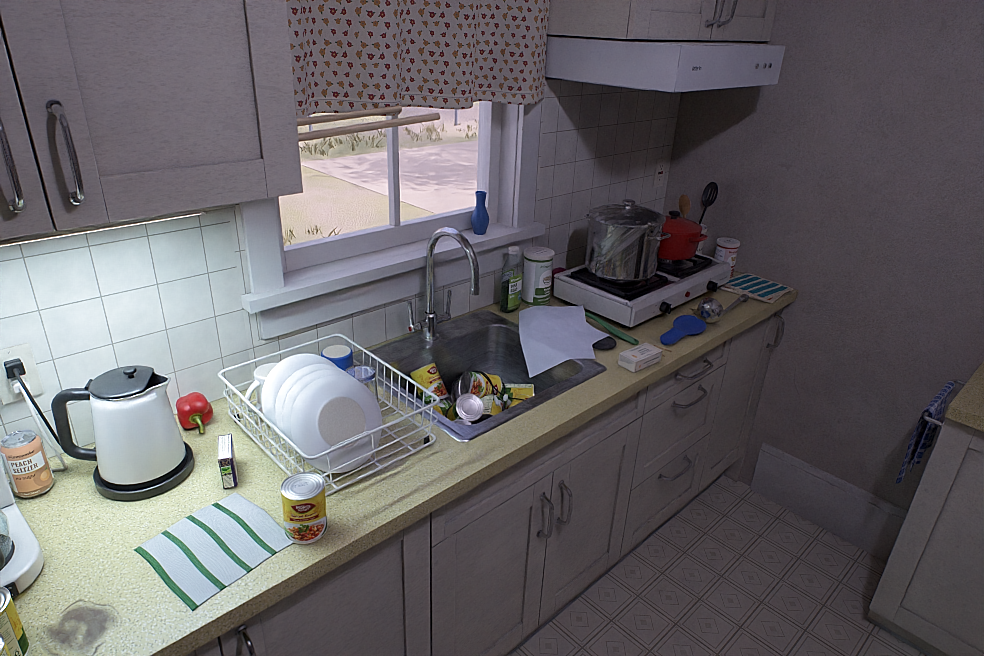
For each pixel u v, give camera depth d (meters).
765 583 2.277
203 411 1.432
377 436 1.348
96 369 1.346
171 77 0.985
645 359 1.770
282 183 1.159
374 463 1.368
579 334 1.946
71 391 1.201
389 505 1.253
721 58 1.759
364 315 1.790
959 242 1.971
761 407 2.613
